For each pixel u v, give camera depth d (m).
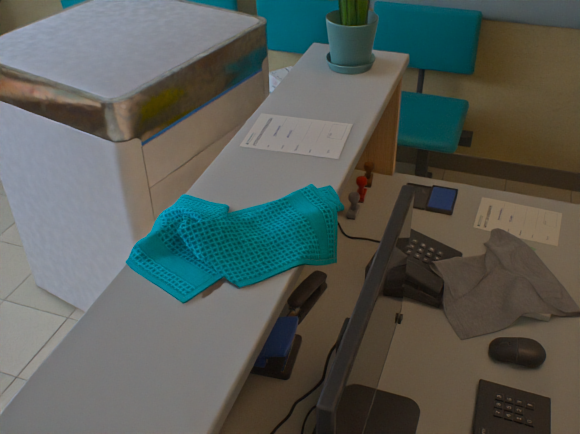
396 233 1.043
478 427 1.190
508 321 1.413
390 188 1.852
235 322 0.946
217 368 0.878
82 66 1.938
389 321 1.146
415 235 1.602
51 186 2.134
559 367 1.322
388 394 1.262
